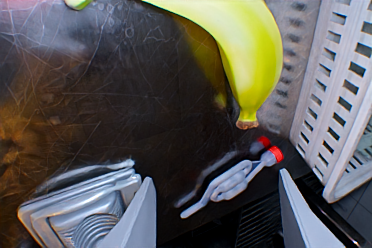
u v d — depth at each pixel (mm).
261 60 199
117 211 256
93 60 191
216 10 166
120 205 267
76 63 186
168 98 241
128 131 241
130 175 265
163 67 221
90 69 194
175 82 235
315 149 319
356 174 355
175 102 247
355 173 356
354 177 351
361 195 983
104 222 268
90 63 191
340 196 325
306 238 87
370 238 989
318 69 290
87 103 207
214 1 161
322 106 294
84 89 200
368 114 230
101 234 269
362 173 356
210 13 168
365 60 225
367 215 977
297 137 351
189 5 161
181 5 160
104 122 224
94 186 251
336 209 1130
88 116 214
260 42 190
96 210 235
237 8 169
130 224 105
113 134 235
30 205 231
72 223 227
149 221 123
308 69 305
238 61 202
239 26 178
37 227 230
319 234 86
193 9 164
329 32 287
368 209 966
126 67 206
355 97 245
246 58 198
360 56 230
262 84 218
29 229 241
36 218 224
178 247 2039
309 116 320
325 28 264
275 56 206
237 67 207
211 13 168
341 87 261
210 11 167
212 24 176
